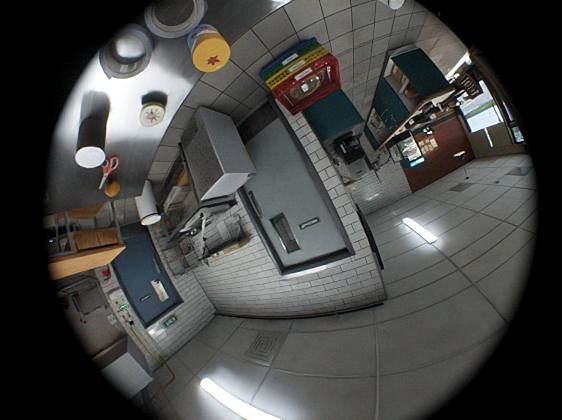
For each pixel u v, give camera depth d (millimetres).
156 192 1908
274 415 517
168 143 1243
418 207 3016
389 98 1757
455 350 366
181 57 173
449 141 3128
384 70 1390
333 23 635
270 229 1854
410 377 439
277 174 1662
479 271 690
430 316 798
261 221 1880
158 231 2545
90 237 437
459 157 2212
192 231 2214
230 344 1702
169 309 2016
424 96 1043
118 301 1200
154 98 224
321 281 1655
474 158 2727
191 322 2251
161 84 204
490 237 800
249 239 1883
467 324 446
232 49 677
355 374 722
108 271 1238
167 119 318
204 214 1384
